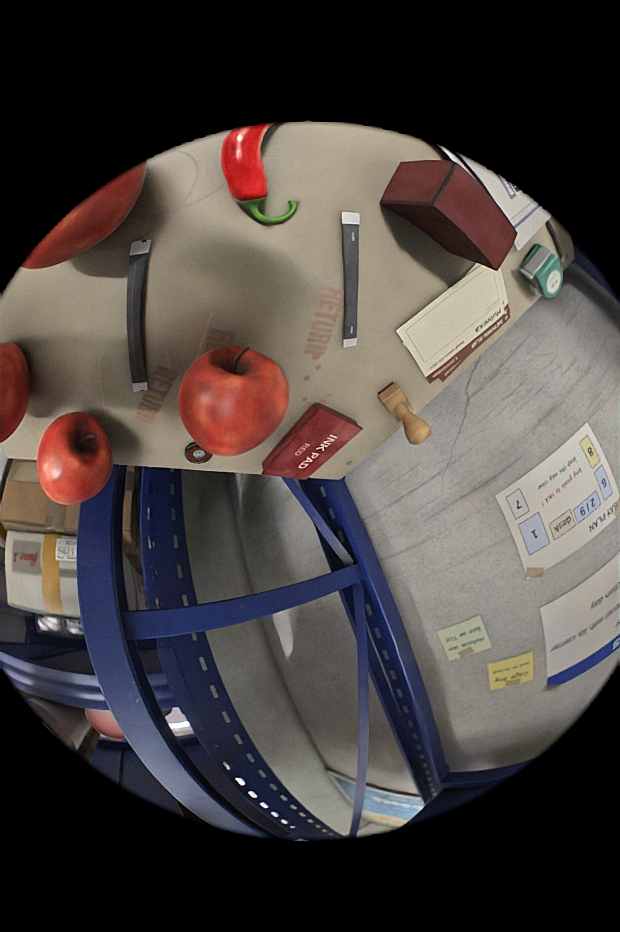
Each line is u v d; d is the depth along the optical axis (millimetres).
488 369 254
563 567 147
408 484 381
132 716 58
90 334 70
